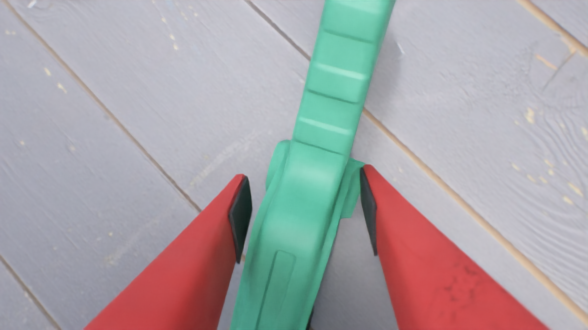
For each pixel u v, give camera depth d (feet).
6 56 0.783
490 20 0.712
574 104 0.683
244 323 0.464
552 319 0.647
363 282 0.678
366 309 0.672
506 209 0.672
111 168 0.739
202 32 0.755
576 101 0.684
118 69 0.760
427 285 0.255
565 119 0.682
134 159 0.737
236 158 0.721
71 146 0.750
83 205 0.735
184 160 0.729
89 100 0.758
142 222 0.722
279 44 0.740
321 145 0.428
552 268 0.656
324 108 0.406
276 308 0.450
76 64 0.769
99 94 0.758
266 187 0.530
